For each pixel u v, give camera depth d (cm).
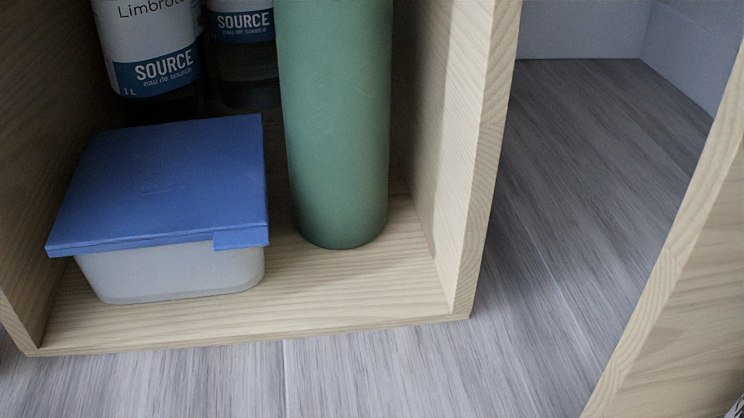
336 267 38.8
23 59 32.9
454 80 29.9
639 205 46.0
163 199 33.7
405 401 31.3
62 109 39.3
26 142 33.2
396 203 44.6
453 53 29.5
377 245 40.6
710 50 58.0
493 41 23.8
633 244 41.9
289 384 32.1
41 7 35.6
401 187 46.3
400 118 47.0
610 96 62.7
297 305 36.0
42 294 33.8
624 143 54.2
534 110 59.4
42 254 34.4
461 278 33.2
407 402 31.2
